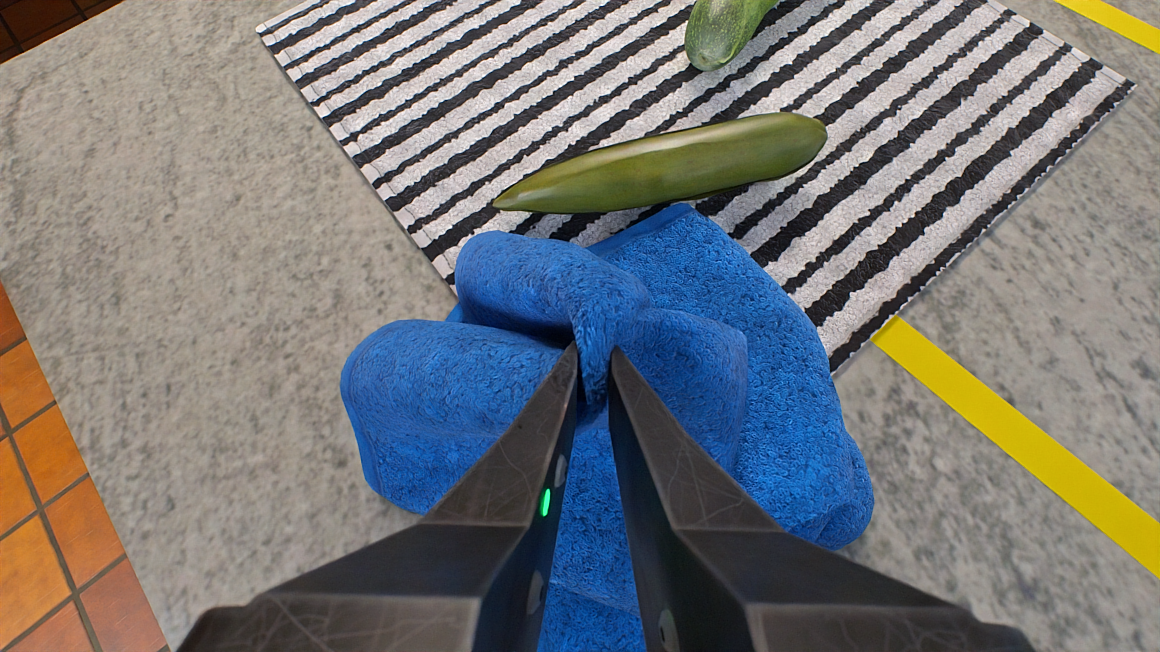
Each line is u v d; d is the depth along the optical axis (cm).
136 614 81.5
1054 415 20.3
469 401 13.1
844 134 25.5
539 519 6.9
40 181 26.5
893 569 18.4
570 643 16.5
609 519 15.4
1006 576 18.2
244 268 24.1
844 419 20.5
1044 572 18.2
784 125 20.7
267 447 20.8
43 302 23.7
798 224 23.5
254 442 20.9
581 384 11.3
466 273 19.4
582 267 12.3
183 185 26.1
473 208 24.5
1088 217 23.7
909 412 20.5
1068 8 28.9
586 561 15.3
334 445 20.7
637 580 8.7
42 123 28.0
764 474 16.5
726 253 21.2
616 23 29.0
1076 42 27.9
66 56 30.0
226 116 27.8
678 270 21.4
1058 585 18.0
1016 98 26.0
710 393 13.5
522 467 7.2
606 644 16.4
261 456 20.6
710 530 6.1
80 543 85.8
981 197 23.8
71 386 22.1
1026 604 17.8
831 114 26.0
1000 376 20.9
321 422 21.1
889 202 23.9
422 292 23.3
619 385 9.4
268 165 26.4
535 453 7.5
